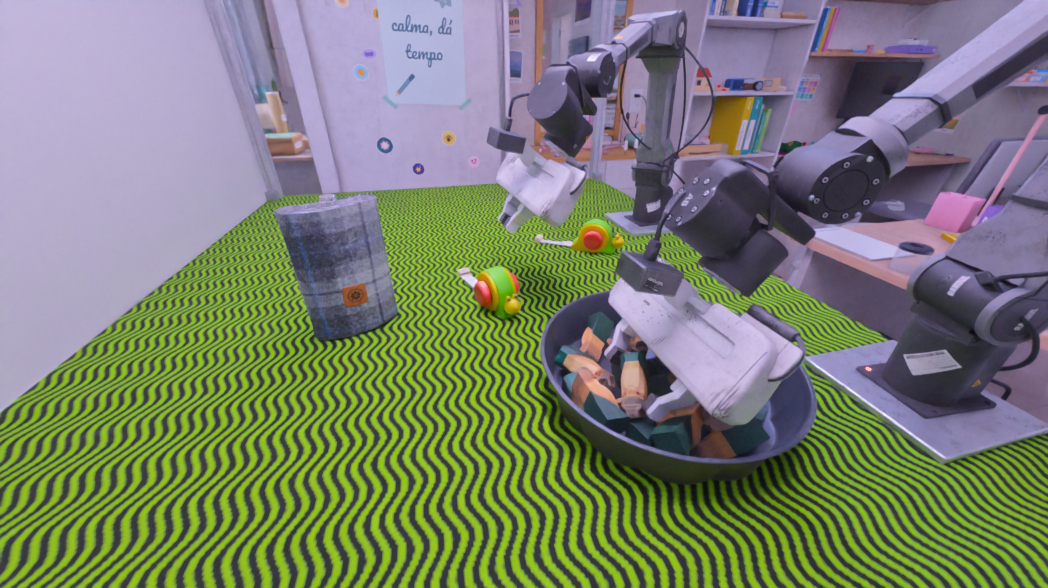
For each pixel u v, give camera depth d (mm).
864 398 414
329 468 349
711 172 318
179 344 512
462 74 1471
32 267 457
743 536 297
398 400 423
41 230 473
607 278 685
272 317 571
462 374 461
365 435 381
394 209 1049
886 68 2327
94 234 545
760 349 282
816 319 568
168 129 728
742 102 2125
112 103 604
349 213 459
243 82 996
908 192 2551
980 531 301
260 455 361
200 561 281
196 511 314
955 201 1119
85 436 380
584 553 286
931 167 2419
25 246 452
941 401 396
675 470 320
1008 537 297
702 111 2330
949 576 273
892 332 1418
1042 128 2006
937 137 2423
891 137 278
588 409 365
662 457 312
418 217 988
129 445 370
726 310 320
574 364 435
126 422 395
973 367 372
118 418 400
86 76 562
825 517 310
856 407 415
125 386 442
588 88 523
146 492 328
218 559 282
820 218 302
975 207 1090
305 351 499
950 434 372
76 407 413
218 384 445
